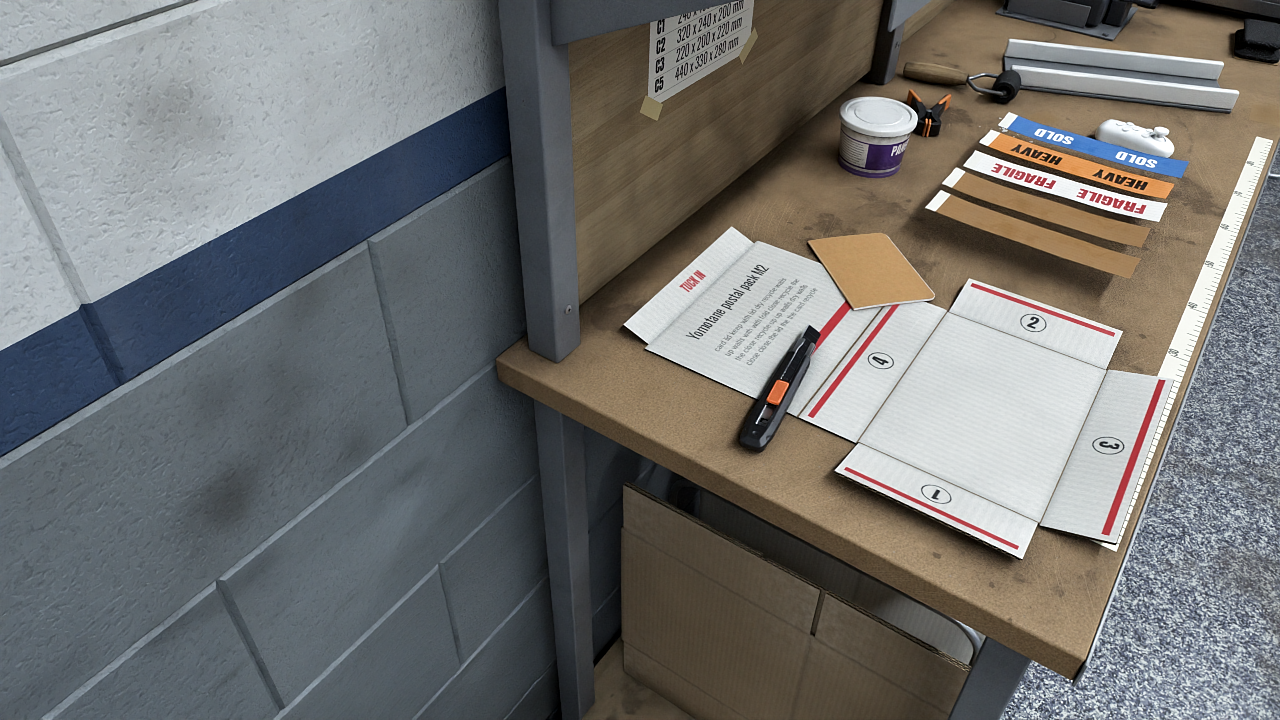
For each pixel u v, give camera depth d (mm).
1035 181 1176
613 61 868
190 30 566
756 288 1050
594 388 924
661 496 1557
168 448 675
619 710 1451
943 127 1359
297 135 661
